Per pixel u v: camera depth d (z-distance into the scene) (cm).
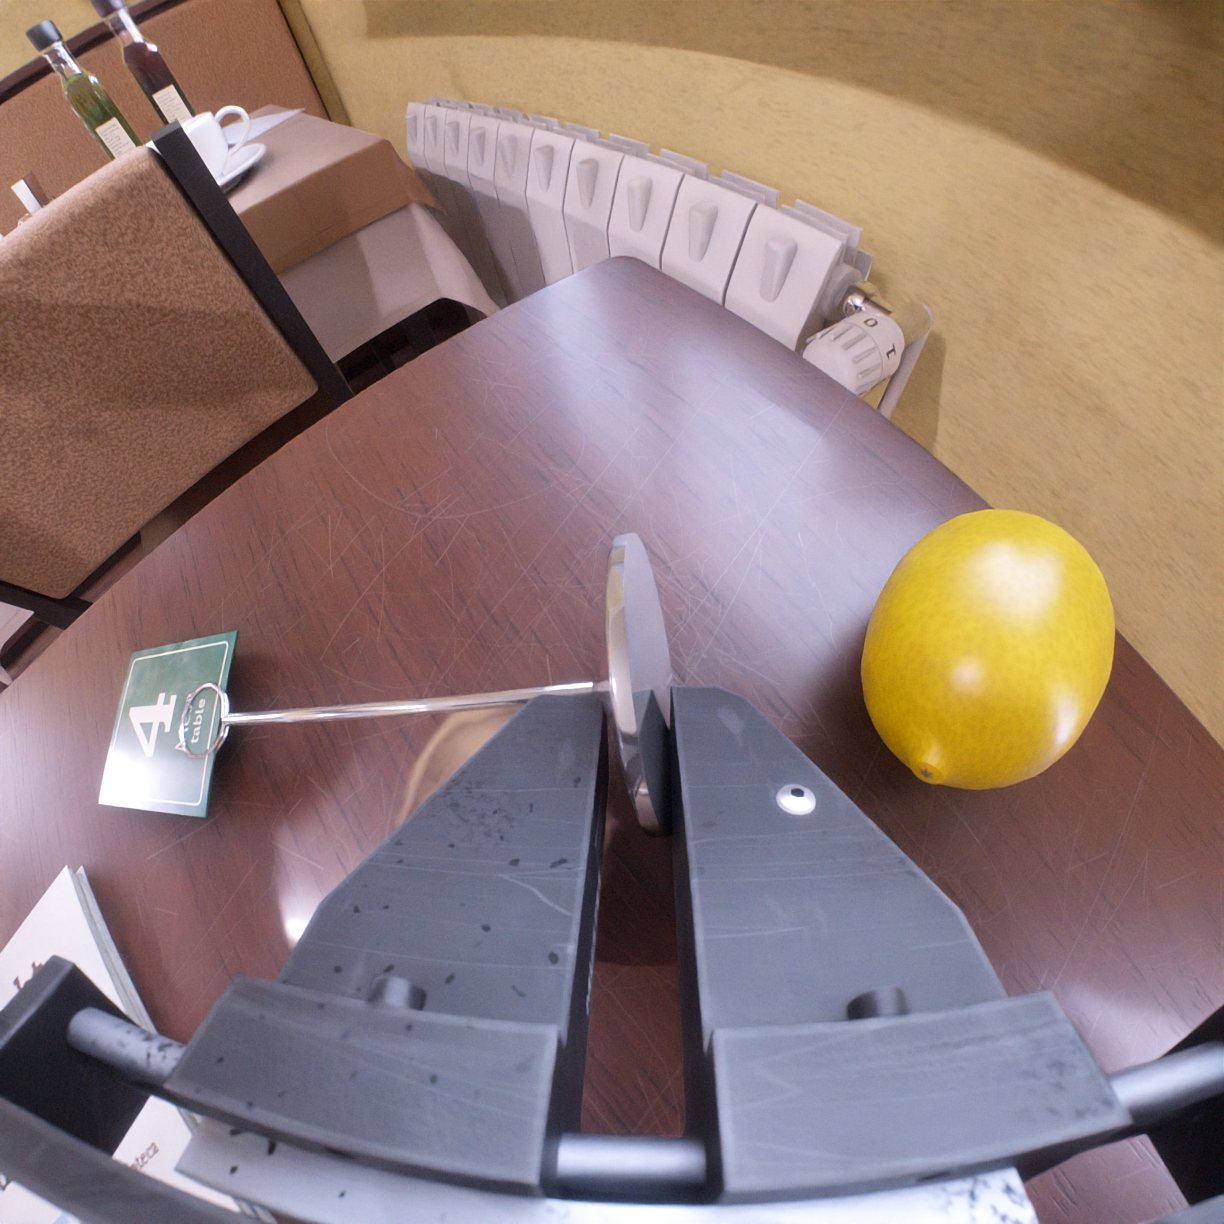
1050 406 29.1
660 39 32.4
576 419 17.0
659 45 33.0
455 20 48.2
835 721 12.1
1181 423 21.5
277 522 17.0
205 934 11.3
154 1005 10.5
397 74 69.4
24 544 30.5
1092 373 25.0
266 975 10.8
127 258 22.5
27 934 10.9
